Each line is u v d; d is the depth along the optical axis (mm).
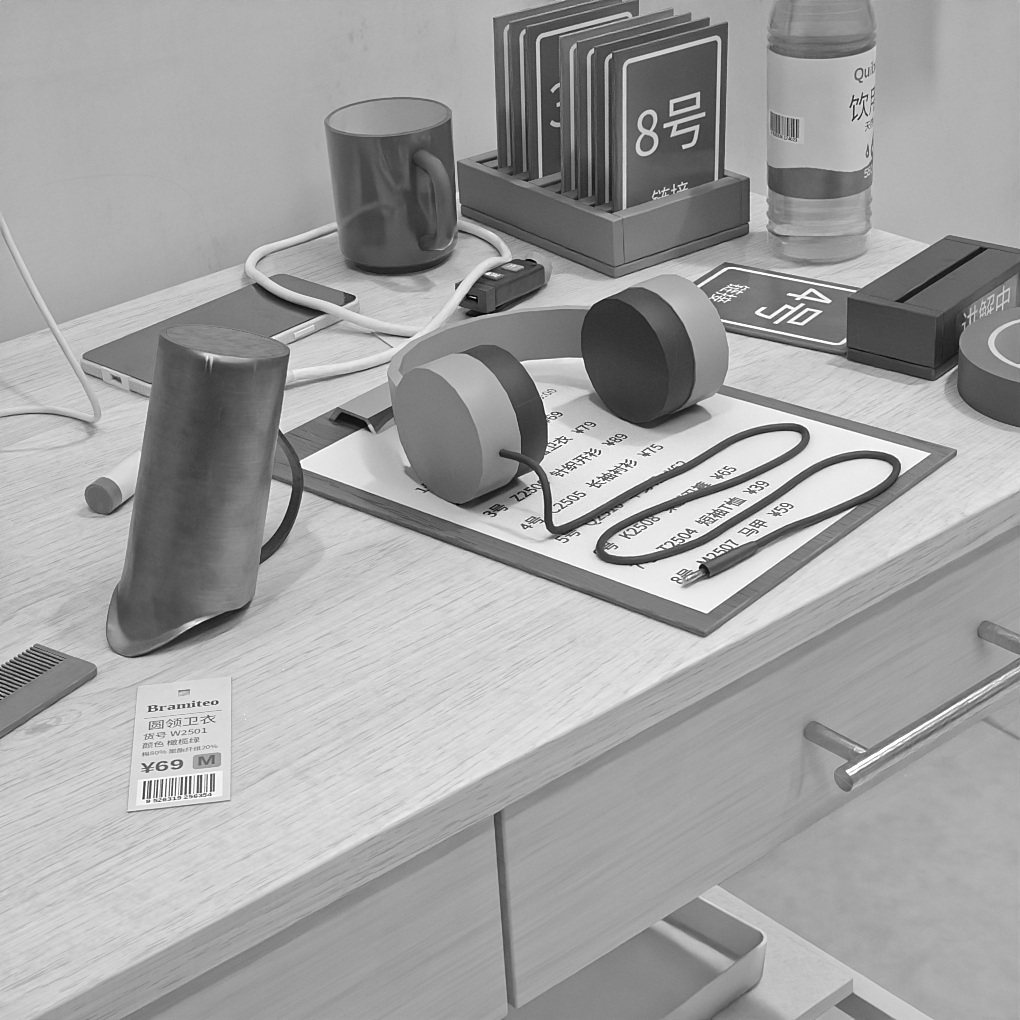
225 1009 790
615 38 1269
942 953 1844
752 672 939
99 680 903
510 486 1034
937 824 2009
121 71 1278
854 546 968
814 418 1083
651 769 914
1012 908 1892
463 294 1219
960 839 1986
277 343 930
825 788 1008
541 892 892
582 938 921
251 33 1330
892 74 1755
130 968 735
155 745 854
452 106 1457
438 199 1257
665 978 1560
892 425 1079
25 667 910
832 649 974
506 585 955
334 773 830
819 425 1075
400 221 1287
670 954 1583
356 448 1083
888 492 1006
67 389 1182
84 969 733
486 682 883
